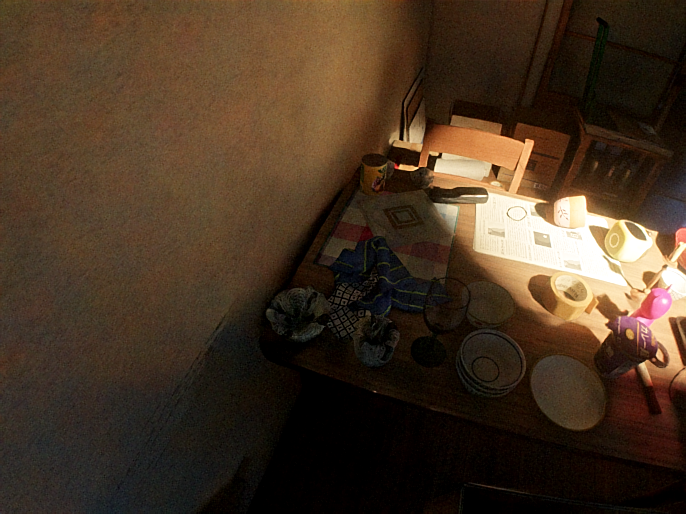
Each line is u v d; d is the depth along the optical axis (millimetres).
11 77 217
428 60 2473
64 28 243
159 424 512
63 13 237
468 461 1200
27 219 262
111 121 319
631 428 587
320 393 934
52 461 325
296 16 599
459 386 665
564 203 947
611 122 2018
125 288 394
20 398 282
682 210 2299
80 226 317
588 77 1989
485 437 1259
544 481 1134
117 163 341
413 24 1691
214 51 430
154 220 415
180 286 495
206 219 517
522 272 871
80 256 324
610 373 646
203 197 497
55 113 261
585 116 2055
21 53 218
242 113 532
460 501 547
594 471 1141
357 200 1062
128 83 324
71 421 346
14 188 245
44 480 317
